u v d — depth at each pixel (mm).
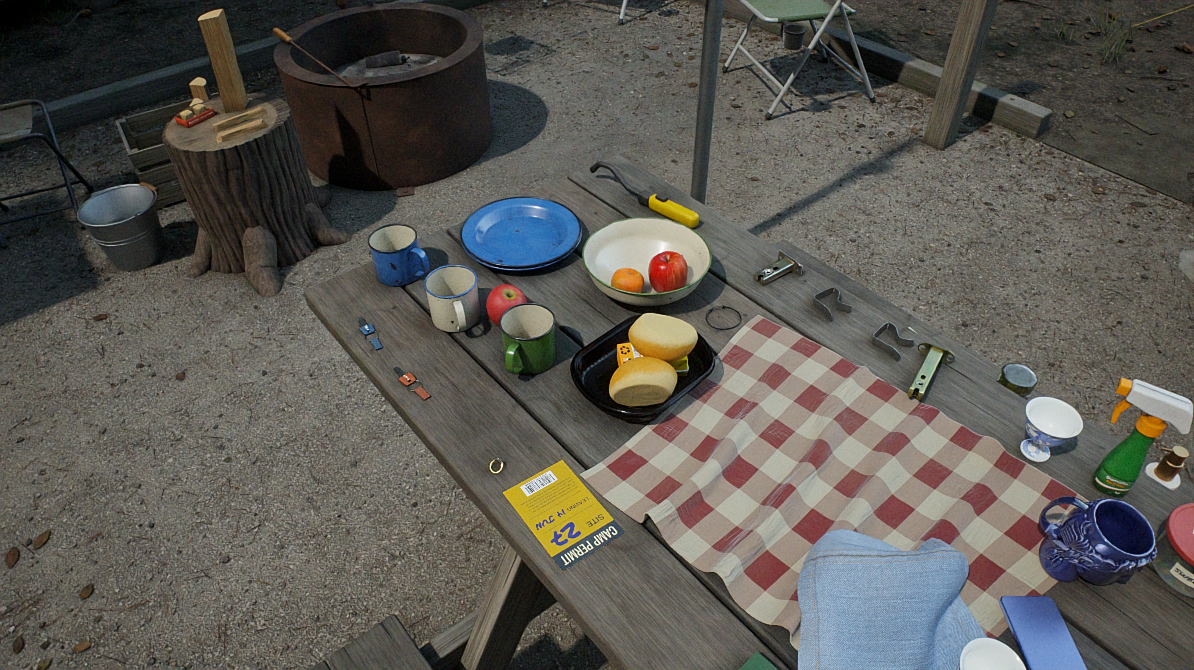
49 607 1791
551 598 1432
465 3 4471
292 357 2399
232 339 2463
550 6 4497
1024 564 1008
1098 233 2816
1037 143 3295
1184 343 2387
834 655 898
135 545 1915
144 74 3676
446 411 1221
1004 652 845
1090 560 932
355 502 2005
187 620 1769
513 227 1561
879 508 1073
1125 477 1053
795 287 1429
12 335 2491
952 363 1281
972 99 3461
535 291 1431
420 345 1331
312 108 2904
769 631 951
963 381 1251
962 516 1049
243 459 2111
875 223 2871
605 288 1345
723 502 1087
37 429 2196
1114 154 3220
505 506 1091
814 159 3210
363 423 2200
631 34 4179
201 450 2135
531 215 1588
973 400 1221
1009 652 842
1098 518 973
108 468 2092
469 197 3036
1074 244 2761
